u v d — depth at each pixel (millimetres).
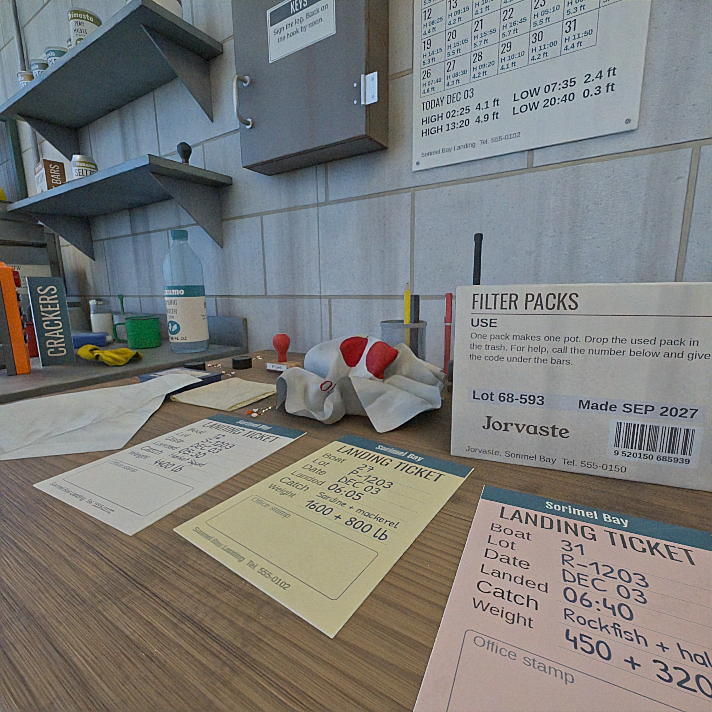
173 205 1118
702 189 502
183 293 914
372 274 793
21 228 1288
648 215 537
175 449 384
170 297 917
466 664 163
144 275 1262
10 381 687
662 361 288
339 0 645
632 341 293
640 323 289
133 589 207
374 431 425
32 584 212
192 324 934
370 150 736
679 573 211
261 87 764
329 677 159
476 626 180
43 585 211
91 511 279
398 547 235
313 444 393
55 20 1309
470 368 340
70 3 1242
